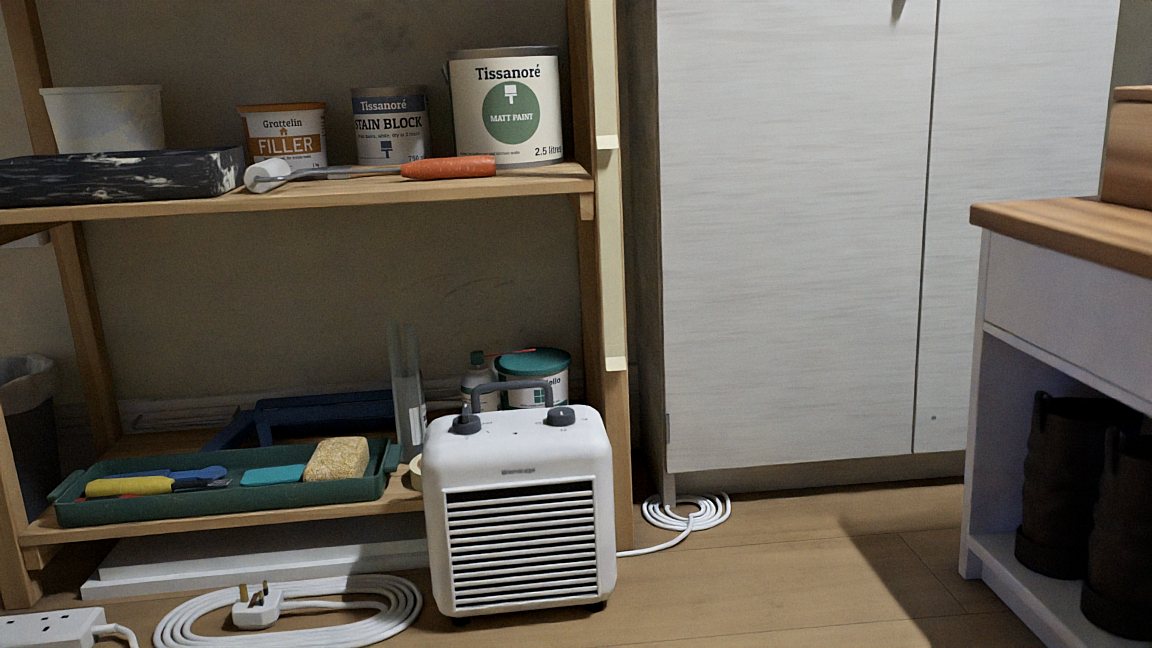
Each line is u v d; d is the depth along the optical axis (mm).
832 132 1183
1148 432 1084
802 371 1267
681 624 1052
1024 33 1171
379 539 1207
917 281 1247
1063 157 1219
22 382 1266
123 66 1329
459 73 1223
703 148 1173
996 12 1161
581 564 1044
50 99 1194
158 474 1242
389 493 1193
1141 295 771
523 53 1202
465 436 1030
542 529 1032
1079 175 1228
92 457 1459
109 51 1322
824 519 1275
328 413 1383
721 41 1140
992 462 1077
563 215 1442
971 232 1235
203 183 1058
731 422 1278
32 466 1305
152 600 1160
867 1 1144
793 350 1257
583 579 1050
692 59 1143
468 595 1044
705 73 1149
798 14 1140
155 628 1089
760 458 1296
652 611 1080
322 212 1408
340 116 1373
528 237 1446
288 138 1247
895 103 1180
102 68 1327
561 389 1384
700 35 1136
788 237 1214
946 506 1297
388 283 1446
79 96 1182
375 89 1246
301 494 1159
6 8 1249
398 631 1059
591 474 1022
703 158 1177
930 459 1377
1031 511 999
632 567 1176
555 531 1030
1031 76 1187
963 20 1160
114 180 1047
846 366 1271
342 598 1140
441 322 1470
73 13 1306
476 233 1437
